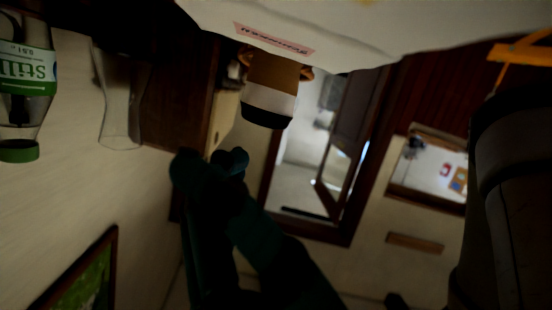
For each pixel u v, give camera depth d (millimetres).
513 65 1764
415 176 6457
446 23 54
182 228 111
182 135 482
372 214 2102
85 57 444
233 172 126
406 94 1774
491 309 294
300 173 5957
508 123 190
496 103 215
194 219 91
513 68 1770
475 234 275
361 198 2021
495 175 168
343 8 63
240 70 748
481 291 297
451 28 55
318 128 6076
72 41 405
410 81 1747
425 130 1894
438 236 2222
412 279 2364
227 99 608
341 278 2302
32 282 425
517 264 126
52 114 395
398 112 1813
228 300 75
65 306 521
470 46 1703
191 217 93
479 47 1709
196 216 92
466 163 5099
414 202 2122
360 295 2384
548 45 1731
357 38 83
